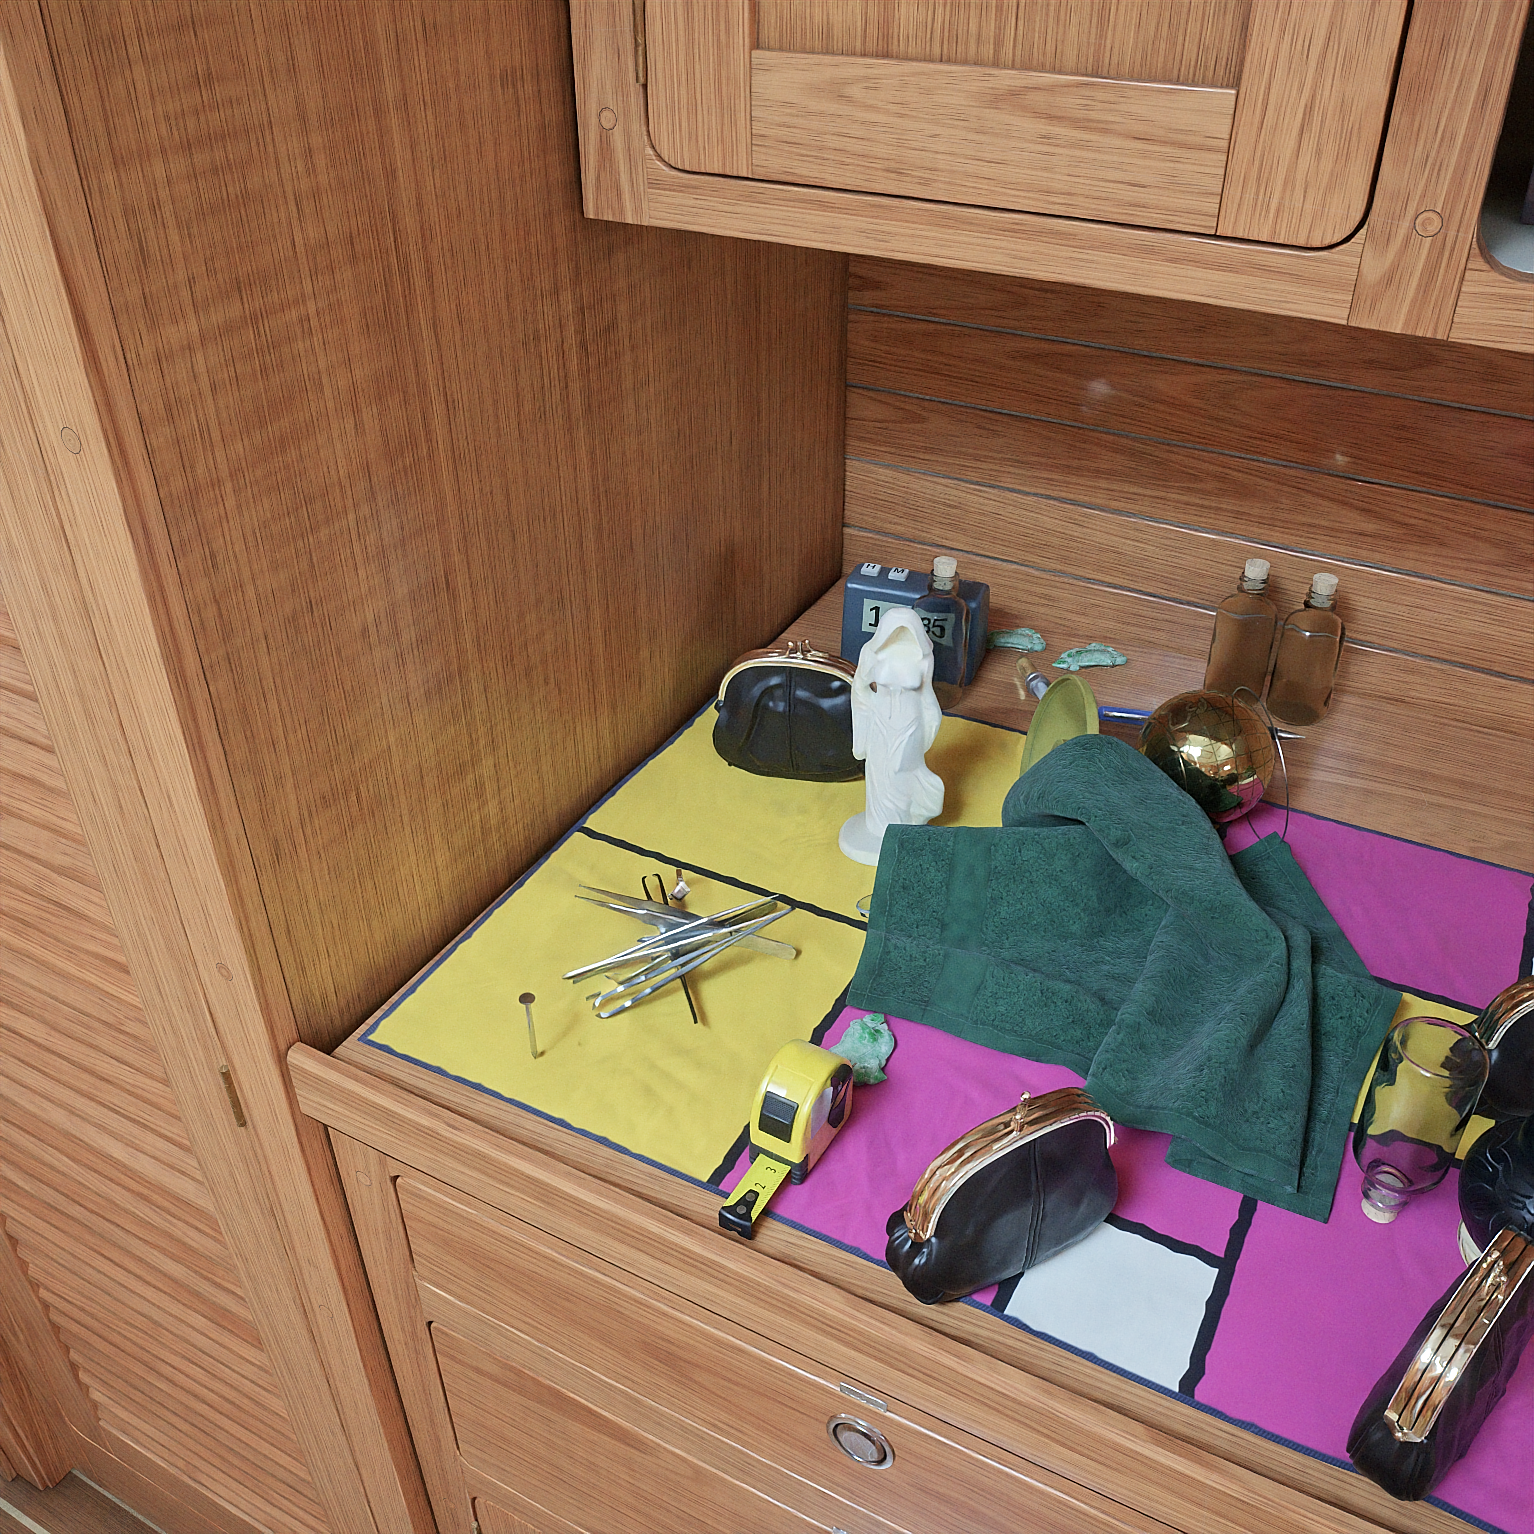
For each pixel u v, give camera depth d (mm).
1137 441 967
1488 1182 569
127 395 506
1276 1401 549
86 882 687
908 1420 603
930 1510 629
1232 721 805
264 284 548
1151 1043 686
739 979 748
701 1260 591
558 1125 668
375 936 723
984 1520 612
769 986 743
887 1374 568
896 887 778
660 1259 606
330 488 610
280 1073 684
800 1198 632
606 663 852
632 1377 699
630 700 890
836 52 612
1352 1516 490
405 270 614
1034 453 1007
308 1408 903
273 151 533
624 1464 755
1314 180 542
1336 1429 539
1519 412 842
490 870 801
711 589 946
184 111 494
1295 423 909
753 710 869
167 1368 1027
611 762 890
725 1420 676
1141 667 1009
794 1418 644
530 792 816
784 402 966
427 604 689
